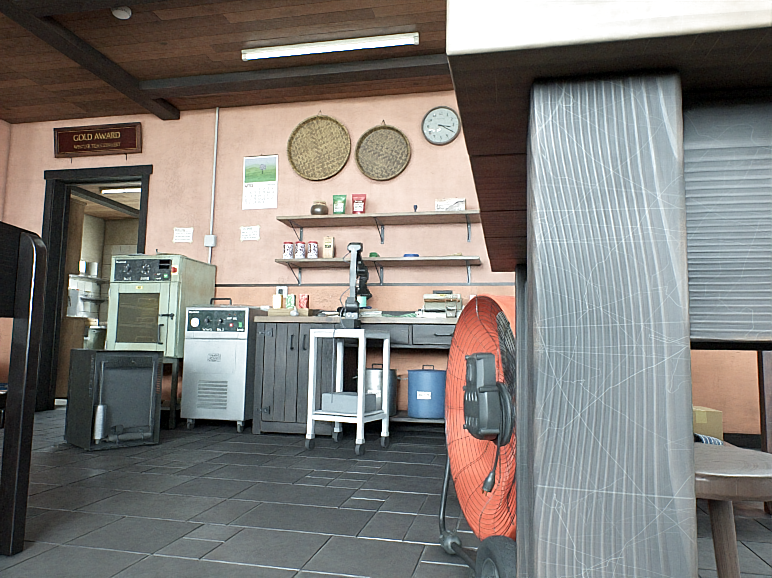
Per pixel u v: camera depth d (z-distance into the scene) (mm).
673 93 248
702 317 262
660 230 244
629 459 237
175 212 4749
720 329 260
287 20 3461
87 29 3603
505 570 1104
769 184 262
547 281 251
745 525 2002
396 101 4438
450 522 1971
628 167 249
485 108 297
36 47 3836
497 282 4131
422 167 4339
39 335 1679
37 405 4850
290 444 3472
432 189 4305
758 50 236
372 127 4406
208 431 3930
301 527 1886
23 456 1623
